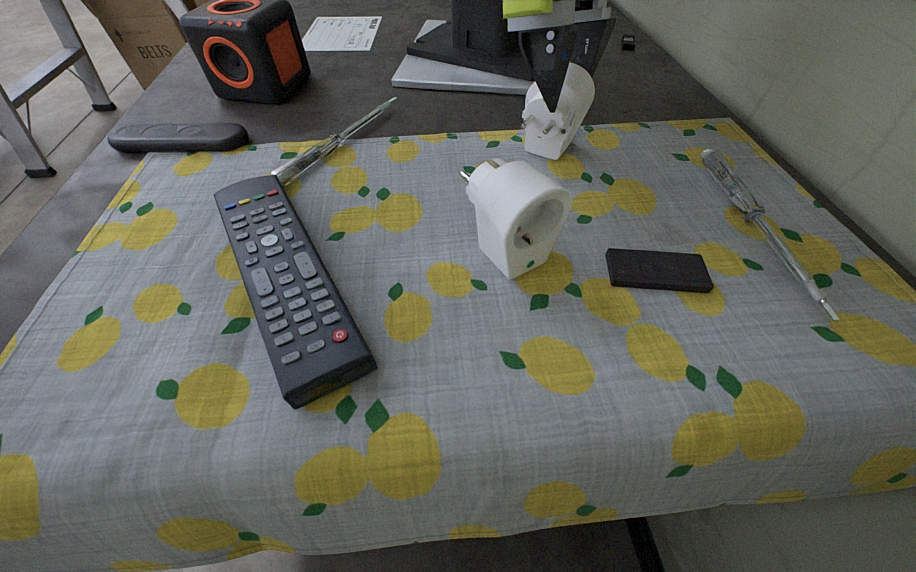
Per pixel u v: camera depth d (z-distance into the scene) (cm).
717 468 21.7
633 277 26.6
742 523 49.0
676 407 21.4
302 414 21.3
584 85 32.4
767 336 24.4
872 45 30.9
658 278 26.5
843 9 32.7
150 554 22.1
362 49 54.3
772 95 39.9
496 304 26.1
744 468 22.0
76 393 22.5
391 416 21.2
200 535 21.5
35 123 187.8
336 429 20.8
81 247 30.1
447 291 26.9
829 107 34.5
